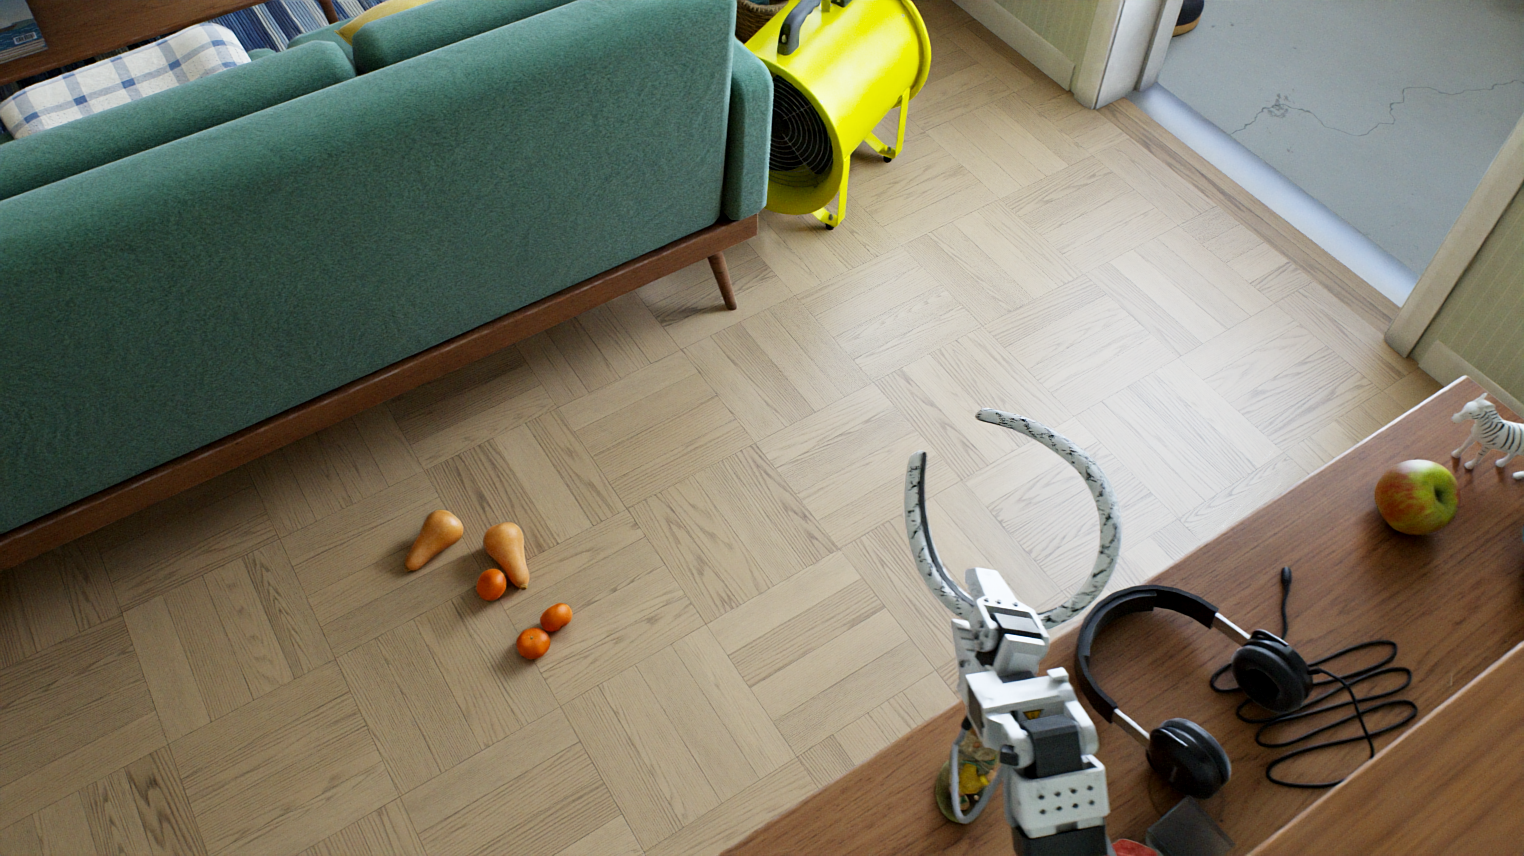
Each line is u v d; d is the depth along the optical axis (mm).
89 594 2057
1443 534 1220
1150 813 1046
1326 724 1096
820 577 2078
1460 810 686
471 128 1695
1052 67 2913
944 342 2409
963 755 967
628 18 1733
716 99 1944
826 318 2448
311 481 2201
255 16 3081
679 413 2298
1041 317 2450
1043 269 2534
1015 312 2459
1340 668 1130
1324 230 2597
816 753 1884
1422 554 1206
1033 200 2665
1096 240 2588
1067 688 751
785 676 1964
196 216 1548
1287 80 2929
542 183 1868
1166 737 1021
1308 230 2602
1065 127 2819
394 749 1888
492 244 1914
